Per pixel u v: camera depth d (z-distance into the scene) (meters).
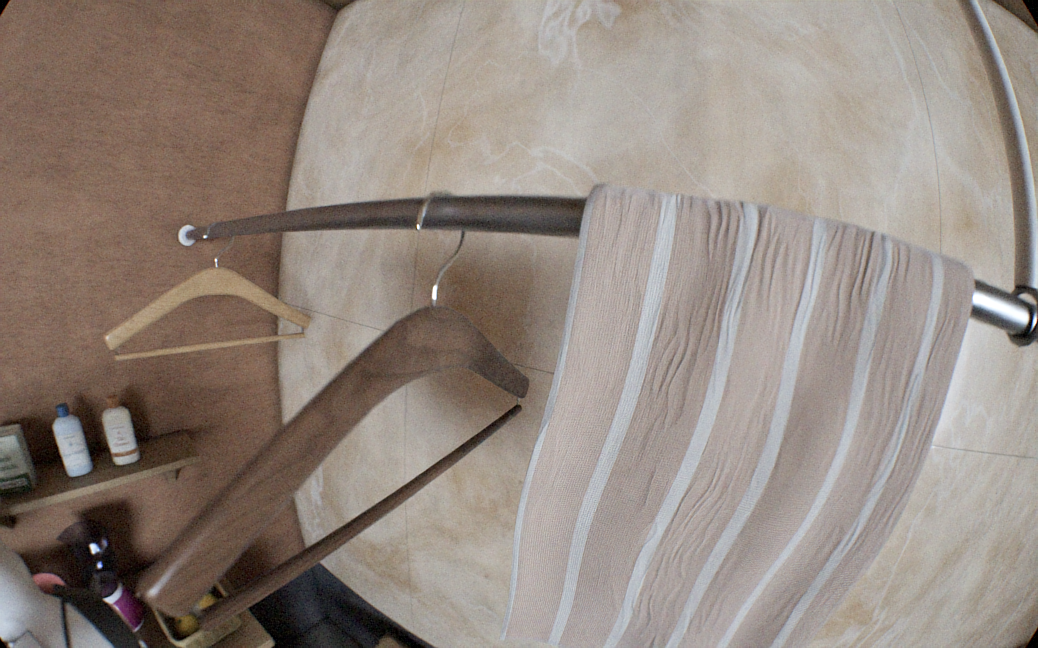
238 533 0.103
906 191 0.258
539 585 0.199
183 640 0.294
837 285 0.121
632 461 0.170
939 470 0.238
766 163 0.361
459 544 0.648
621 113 0.442
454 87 0.562
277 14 0.571
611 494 0.176
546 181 0.504
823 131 0.311
